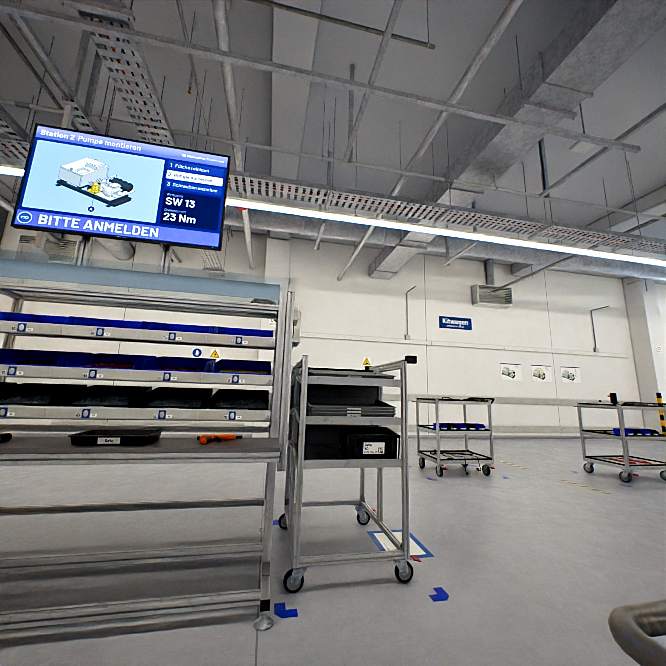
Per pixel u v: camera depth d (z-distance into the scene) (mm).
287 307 1742
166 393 1830
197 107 4012
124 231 1658
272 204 3900
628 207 5704
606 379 8423
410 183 5330
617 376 8515
